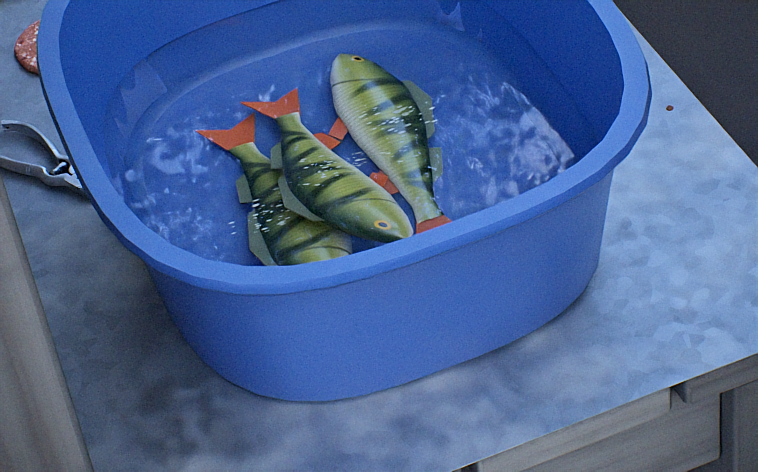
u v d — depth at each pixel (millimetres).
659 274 1298
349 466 1201
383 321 1183
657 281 1293
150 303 1332
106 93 1403
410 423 1222
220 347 1223
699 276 1293
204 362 1272
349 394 1231
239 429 1235
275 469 1206
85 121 1315
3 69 1558
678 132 1406
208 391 1263
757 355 1240
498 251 1178
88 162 1222
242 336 1194
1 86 1541
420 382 1248
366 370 1216
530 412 1218
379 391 1246
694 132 1404
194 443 1230
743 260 1299
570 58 1340
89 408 1264
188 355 1290
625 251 1318
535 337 1266
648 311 1273
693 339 1250
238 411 1246
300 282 1117
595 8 1285
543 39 1378
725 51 2201
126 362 1291
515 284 1212
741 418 1280
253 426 1235
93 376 1285
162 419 1249
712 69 2221
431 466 1194
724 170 1369
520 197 1151
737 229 1323
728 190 1353
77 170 1219
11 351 1006
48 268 1371
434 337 1215
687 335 1253
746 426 1287
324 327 1175
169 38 1453
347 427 1225
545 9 1364
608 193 1247
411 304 1181
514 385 1237
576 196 1159
